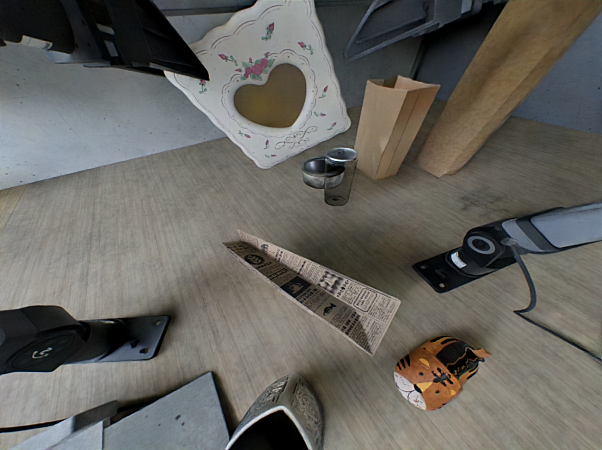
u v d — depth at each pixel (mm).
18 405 263
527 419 232
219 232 460
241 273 383
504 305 319
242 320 323
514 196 495
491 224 282
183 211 517
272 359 284
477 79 382
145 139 709
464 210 470
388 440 226
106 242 455
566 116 728
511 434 224
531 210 460
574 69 658
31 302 363
